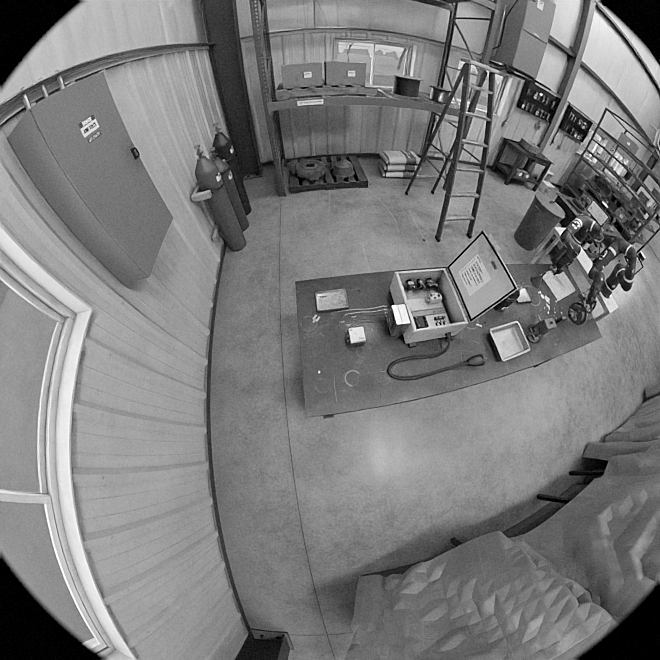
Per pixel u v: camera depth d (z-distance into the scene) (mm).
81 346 631
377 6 1271
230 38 1328
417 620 519
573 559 393
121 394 861
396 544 1306
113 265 822
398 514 1431
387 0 1157
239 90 2088
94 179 507
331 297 1286
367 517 1428
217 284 2325
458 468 1579
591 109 1841
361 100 1970
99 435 636
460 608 513
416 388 1067
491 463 1571
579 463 1418
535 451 1569
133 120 781
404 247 2626
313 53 1938
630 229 2343
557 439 1588
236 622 732
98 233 638
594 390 1773
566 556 452
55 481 334
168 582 545
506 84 2174
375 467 1616
